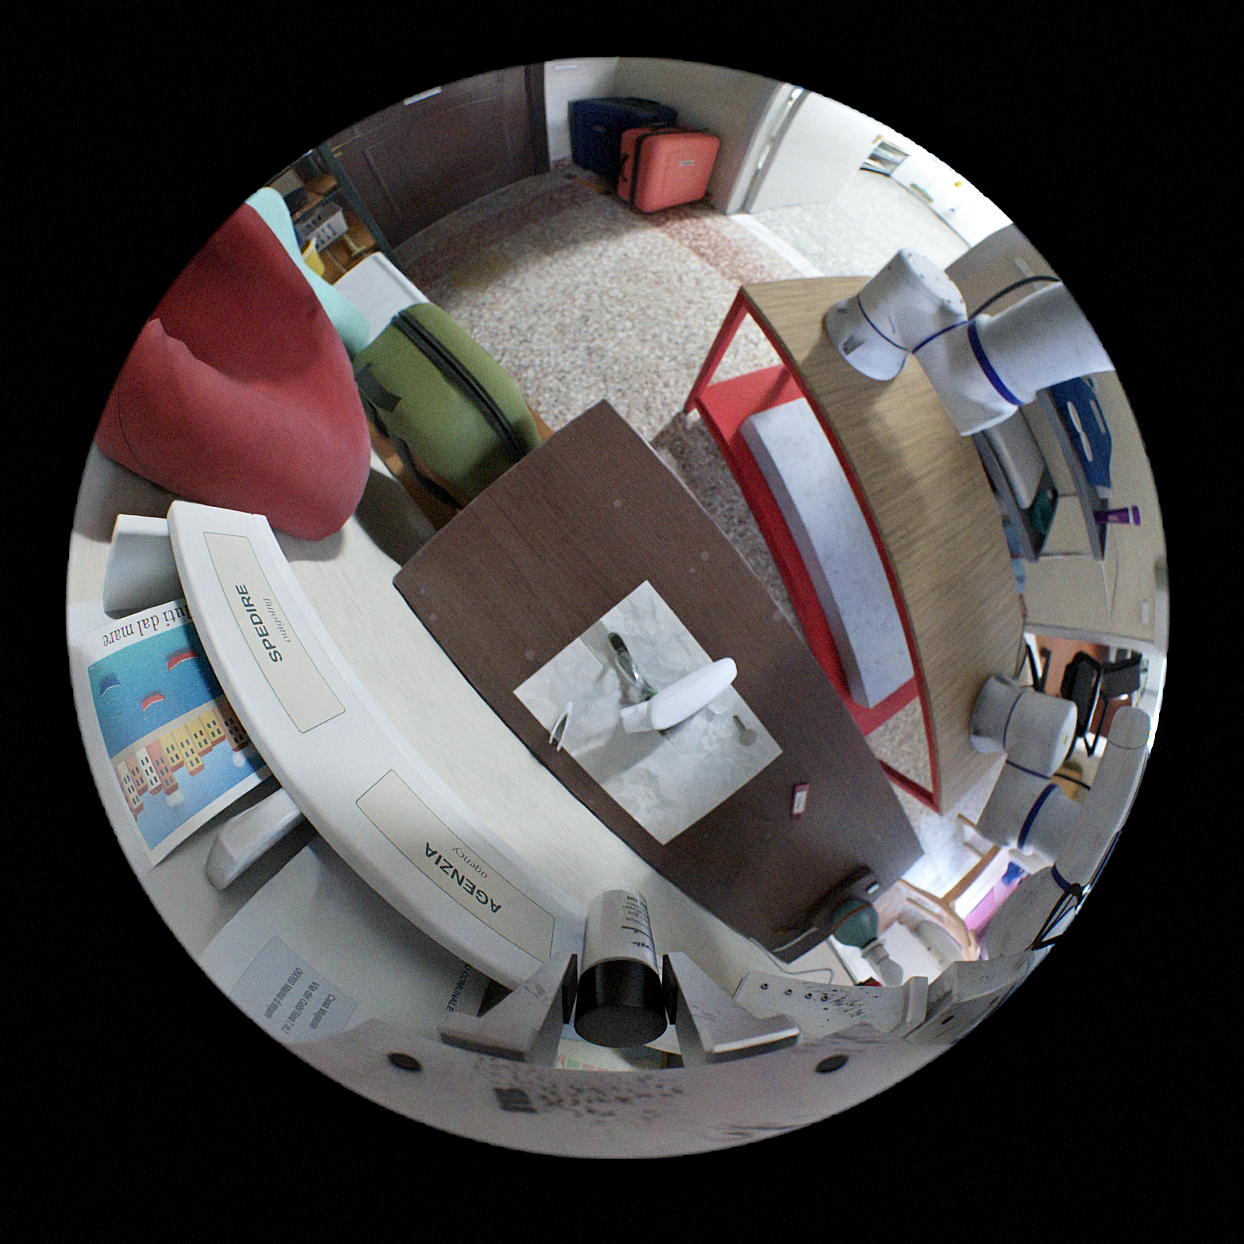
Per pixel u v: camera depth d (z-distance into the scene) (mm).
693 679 443
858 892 502
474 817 179
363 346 475
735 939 492
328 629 289
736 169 868
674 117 618
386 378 385
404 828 132
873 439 623
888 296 417
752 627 489
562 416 1242
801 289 601
